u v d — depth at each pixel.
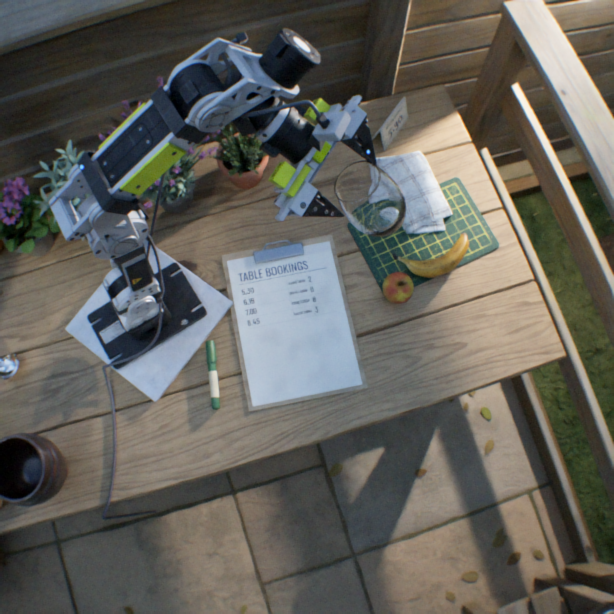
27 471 1.037
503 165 2.180
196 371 1.144
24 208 1.153
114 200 0.696
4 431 1.106
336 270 1.200
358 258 1.211
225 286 1.193
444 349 1.158
